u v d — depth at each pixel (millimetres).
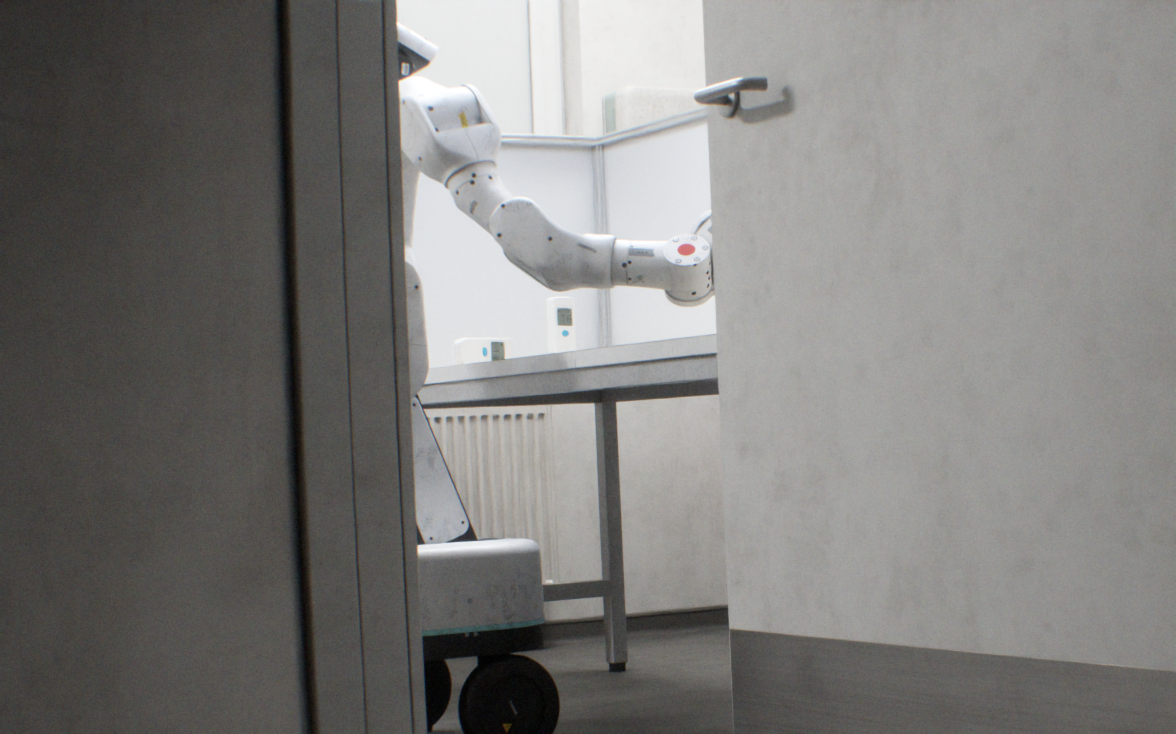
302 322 1513
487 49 5821
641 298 4992
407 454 1557
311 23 1514
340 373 1529
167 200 1471
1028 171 2575
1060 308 2541
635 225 4998
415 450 3802
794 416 3032
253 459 1506
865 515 2900
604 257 3504
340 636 1529
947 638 2761
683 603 6062
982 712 2705
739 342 3143
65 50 1429
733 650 3199
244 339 1502
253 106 1504
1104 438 2488
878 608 2886
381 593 1546
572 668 5217
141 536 1463
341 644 1530
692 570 6078
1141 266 2418
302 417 1514
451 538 3839
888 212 2819
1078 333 2516
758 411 3110
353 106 1532
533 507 5669
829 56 2911
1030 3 2551
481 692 3663
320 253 1520
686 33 6061
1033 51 2553
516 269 5004
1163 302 2391
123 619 1456
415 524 1561
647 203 4947
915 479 2801
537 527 5673
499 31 5840
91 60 1439
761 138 3065
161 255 1469
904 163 2783
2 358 1409
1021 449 2616
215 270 1490
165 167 1470
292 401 1522
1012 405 2626
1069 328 2529
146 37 1460
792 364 3029
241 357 1501
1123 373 2454
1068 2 2493
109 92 1447
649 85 5997
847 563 2941
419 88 3662
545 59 5925
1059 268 2538
